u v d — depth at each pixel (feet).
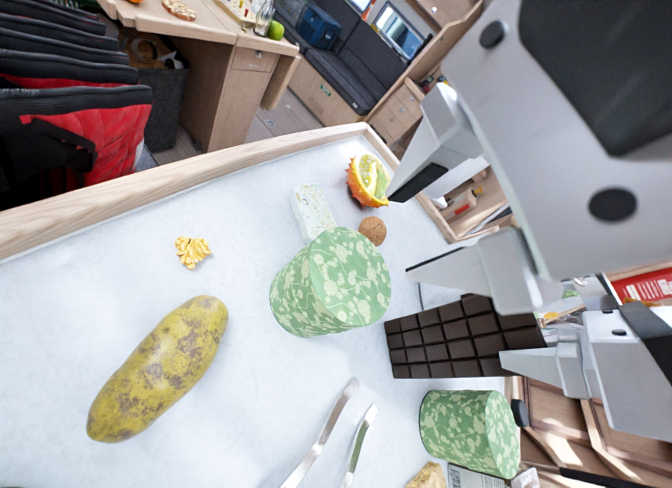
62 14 0.654
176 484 0.363
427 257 1.317
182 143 3.883
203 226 0.638
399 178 0.324
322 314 0.480
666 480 2.338
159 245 0.542
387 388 0.756
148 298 0.480
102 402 0.306
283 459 0.486
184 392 0.387
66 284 0.395
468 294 0.851
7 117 0.317
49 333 0.351
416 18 6.089
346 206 1.072
